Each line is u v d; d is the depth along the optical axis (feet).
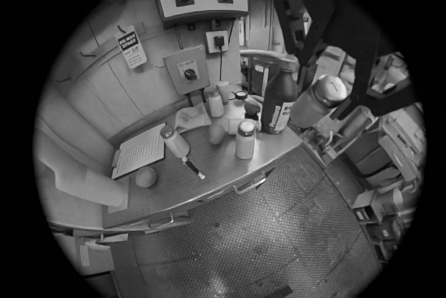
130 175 0.924
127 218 0.640
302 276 1.432
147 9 0.350
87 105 0.642
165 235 2.587
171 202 0.755
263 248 2.270
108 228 0.562
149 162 0.994
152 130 1.321
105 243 0.656
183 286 1.513
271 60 3.881
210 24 0.776
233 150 1.015
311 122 0.433
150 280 1.437
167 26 0.556
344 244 1.607
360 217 1.811
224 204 3.216
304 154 3.995
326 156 3.205
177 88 1.102
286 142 1.016
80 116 0.618
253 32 4.906
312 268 1.509
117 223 0.592
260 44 5.200
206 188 0.818
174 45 0.830
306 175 3.456
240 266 1.994
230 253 2.272
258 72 5.134
